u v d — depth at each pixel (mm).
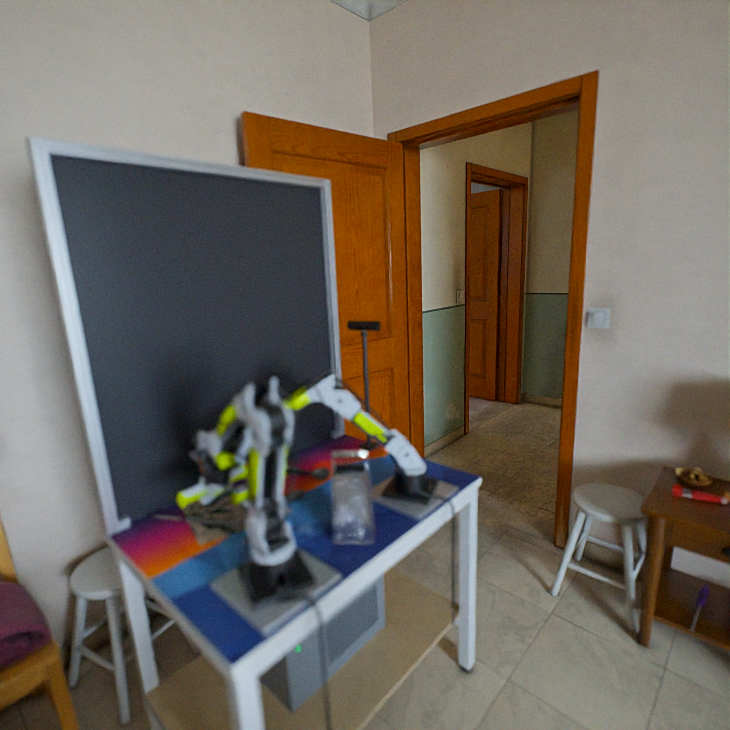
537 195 4103
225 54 1868
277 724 1216
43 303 1512
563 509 2202
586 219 1879
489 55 2032
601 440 2026
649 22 1623
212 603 950
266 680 1314
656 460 1888
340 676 1350
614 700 1476
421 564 2184
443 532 2433
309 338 1698
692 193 1634
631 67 1685
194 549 1139
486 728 1407
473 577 1520
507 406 4454
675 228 1689
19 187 1428
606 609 1854
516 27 1931
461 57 2122
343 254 2259
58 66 1463
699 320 1694
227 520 1263
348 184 2219
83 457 1660
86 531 1699
